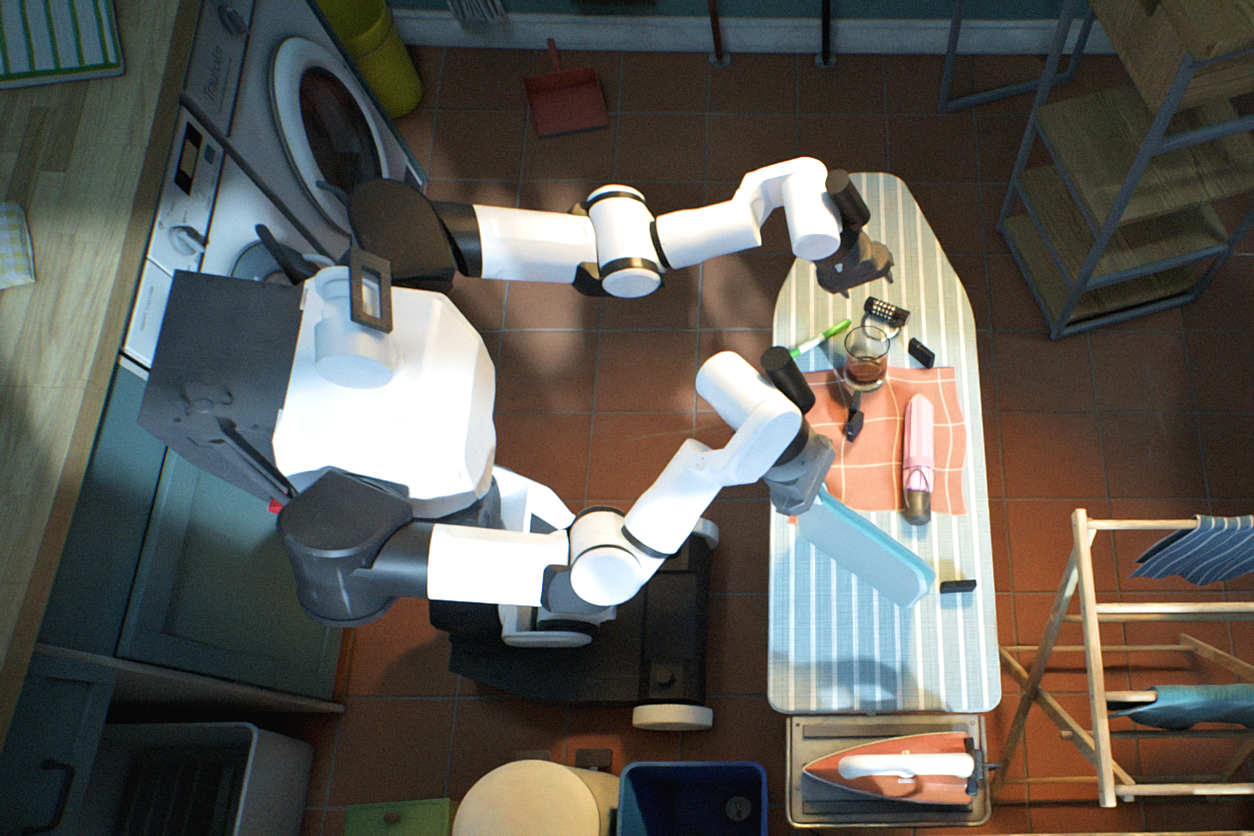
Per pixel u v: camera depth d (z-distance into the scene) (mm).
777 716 2108
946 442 1361
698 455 866
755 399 836
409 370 876
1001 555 2245
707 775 1834
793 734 1233
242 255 1724
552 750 2073
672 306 2455
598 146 2623
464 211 961
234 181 1736
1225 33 1498
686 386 2378
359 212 889
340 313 767
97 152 1476
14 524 1275
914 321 1428
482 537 873
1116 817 2050
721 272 2493
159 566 1493
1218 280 2517
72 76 1509
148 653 1468
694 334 2428
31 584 1254
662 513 891
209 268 1659
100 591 1398
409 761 2058
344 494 822
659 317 2443
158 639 1489
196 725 1820
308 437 831
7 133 1481
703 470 862
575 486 2281
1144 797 2065
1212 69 1602
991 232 2553
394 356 842
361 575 820
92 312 1385
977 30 2684
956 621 1274
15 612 1236
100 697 1375
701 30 2674
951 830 2034
